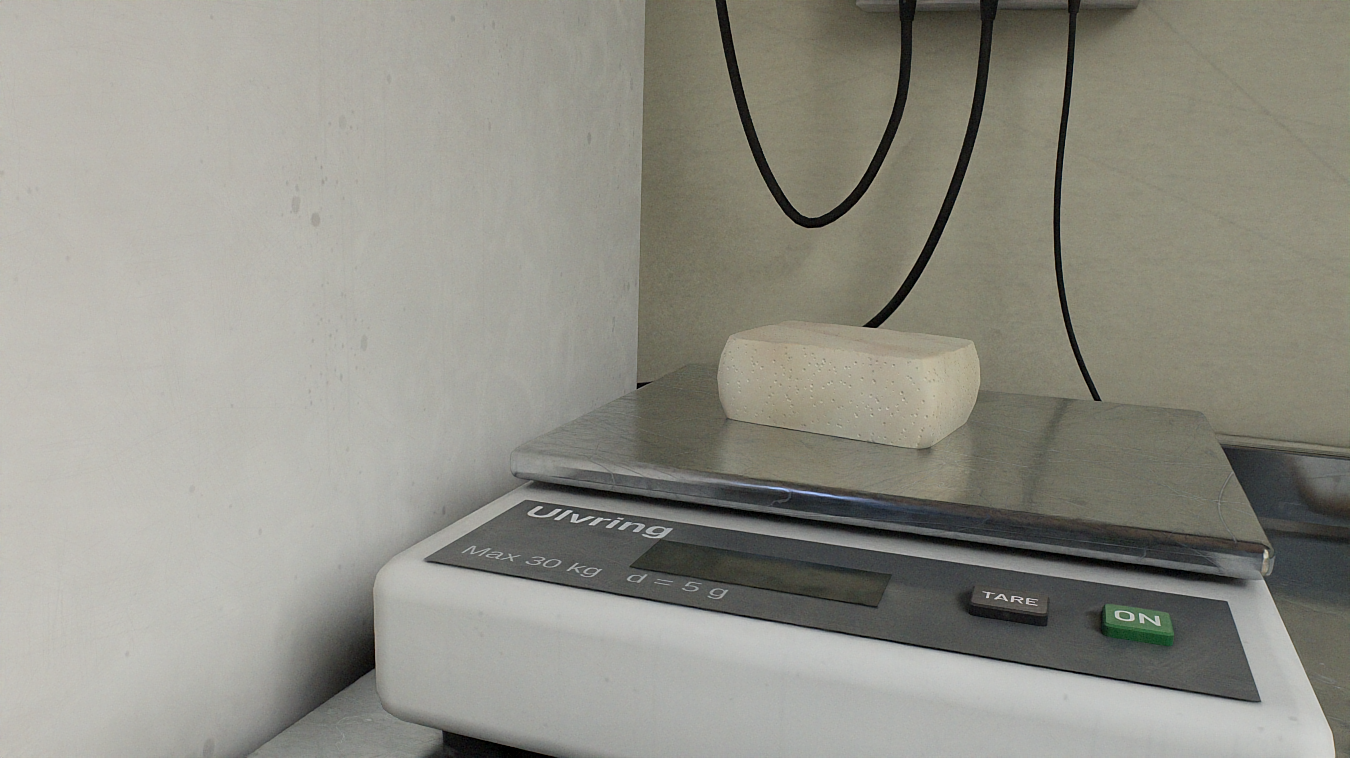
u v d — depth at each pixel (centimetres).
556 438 47.2
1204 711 28.9
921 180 72.6
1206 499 41.0
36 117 30.6
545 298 62.0
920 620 33.5
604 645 34.4
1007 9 68.6
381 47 45.4
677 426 50.0
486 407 56.8
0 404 30.5
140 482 35.5
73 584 33.4
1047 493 41.2
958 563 38.5
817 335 52.0
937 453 46.6
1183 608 35.0
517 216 57.9
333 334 44.3
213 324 38.0
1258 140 65.3
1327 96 63.6
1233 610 35.1
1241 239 66.6
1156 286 68.7
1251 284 66.8
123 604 35.3
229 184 38.0
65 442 32.6
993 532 39.0
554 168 61.5
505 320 57.8
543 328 62.1
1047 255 70.7
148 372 35.4
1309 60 63.6
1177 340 68.9
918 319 74.3
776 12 73.9
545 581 36.0
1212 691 29.3
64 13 31.1
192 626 38.3
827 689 32.0
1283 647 32.6
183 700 38.2
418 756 38.8
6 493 30.9
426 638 36.8
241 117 38.2
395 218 47.6
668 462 44.0
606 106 67.3
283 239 40.9
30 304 31.1
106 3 32.5
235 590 40.3
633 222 73.2
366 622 48.4
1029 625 33.4
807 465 44.1
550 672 35.3
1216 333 68.0
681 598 34.7
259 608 41.6
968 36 69.9
